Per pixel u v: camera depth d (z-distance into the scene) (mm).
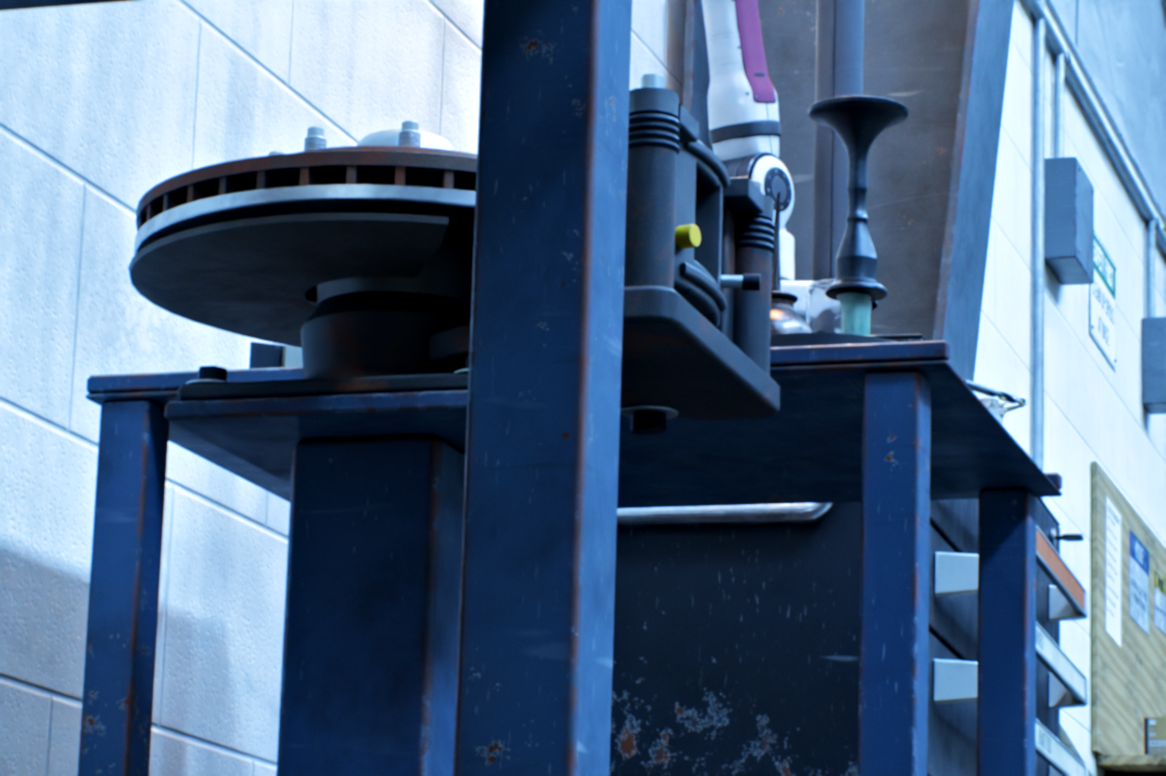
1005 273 6678
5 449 2645
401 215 2070
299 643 2151
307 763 2132
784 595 3073
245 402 2131
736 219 2285
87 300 2792
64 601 2733
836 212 3759
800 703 3048
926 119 4401
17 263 2675
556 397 1639
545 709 1608
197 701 2971
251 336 2338
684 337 2074
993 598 2737
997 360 6566
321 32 3302
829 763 3029
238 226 2095
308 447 2178
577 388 1637
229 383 2146
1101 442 7729
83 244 2788
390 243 2094
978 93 4341
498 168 1674
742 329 2268
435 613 2135
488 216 1670
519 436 1641
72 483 2754
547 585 1620
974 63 4309
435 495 2149
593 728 1629
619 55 1709
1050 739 3524
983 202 4407
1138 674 8039
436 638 2134
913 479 2352
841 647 3049
